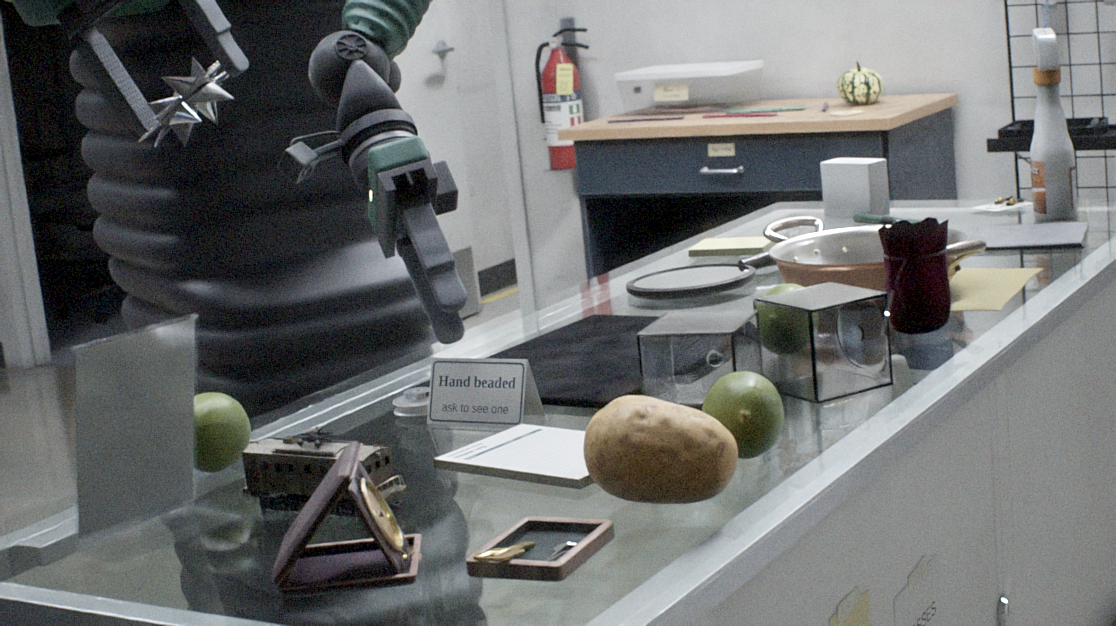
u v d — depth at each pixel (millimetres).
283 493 1284
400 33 1636
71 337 7265
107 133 2102
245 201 1993
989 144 4237
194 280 1992
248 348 1956
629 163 4615
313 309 1980
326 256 2037
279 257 2015
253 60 1977
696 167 4519
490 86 7233
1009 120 4592
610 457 1198
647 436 1192
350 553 1181
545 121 5180
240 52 1501
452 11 6999
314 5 2005
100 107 2065
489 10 5312
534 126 5336
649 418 1198
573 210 5332
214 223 1999
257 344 1955
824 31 4800
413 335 2055
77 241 9748
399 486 1263
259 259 2005
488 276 7240
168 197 1983
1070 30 4455
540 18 5243
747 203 4992
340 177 2046
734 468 1204
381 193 1523
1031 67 4530
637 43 5099
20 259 6678
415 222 1512
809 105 4660
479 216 7184
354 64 1586
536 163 5361
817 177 4356
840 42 4784
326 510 1099
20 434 5708
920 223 1664
